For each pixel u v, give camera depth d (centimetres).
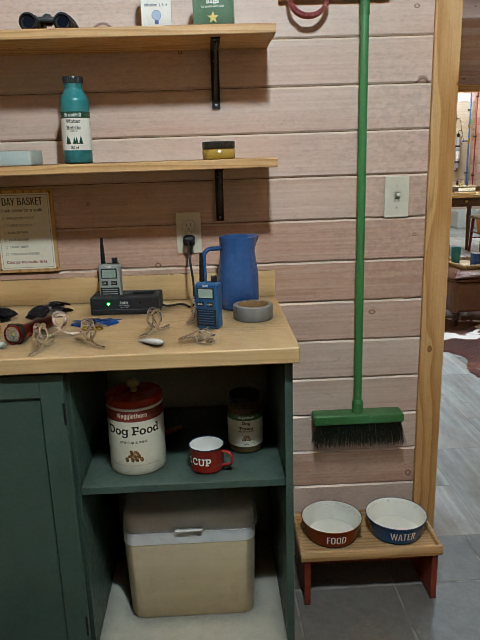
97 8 164.0
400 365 192.4
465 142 1001.8
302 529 193.6
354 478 201.5
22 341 143.9
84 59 167.0
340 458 199.5
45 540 147.3
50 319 155.5
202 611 168.1
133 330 152.2
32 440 140.8
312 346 189.7
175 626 164.7
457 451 275.1
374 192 178.8
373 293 186.3
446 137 174.2
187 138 173.1
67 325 158.7
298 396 193.6
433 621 177.3
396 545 184.4
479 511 229.7
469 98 986.9
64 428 139.6
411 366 192.6
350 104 172.5
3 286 179.5
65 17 147.7
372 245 182.7
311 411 195.0
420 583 192.9
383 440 192.9
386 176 177.4
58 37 143.9
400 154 176.5
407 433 198.2
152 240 179.8
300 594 189.8
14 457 141.7
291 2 160.4
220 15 152.2
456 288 453.1
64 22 147.9
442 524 222.5
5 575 149.2
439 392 193.4
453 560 203.1
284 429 145.8
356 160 176.4
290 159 175.6
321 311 187.1
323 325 188.2
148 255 180.8
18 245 177.5
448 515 227.8
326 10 166.3
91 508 157.3
